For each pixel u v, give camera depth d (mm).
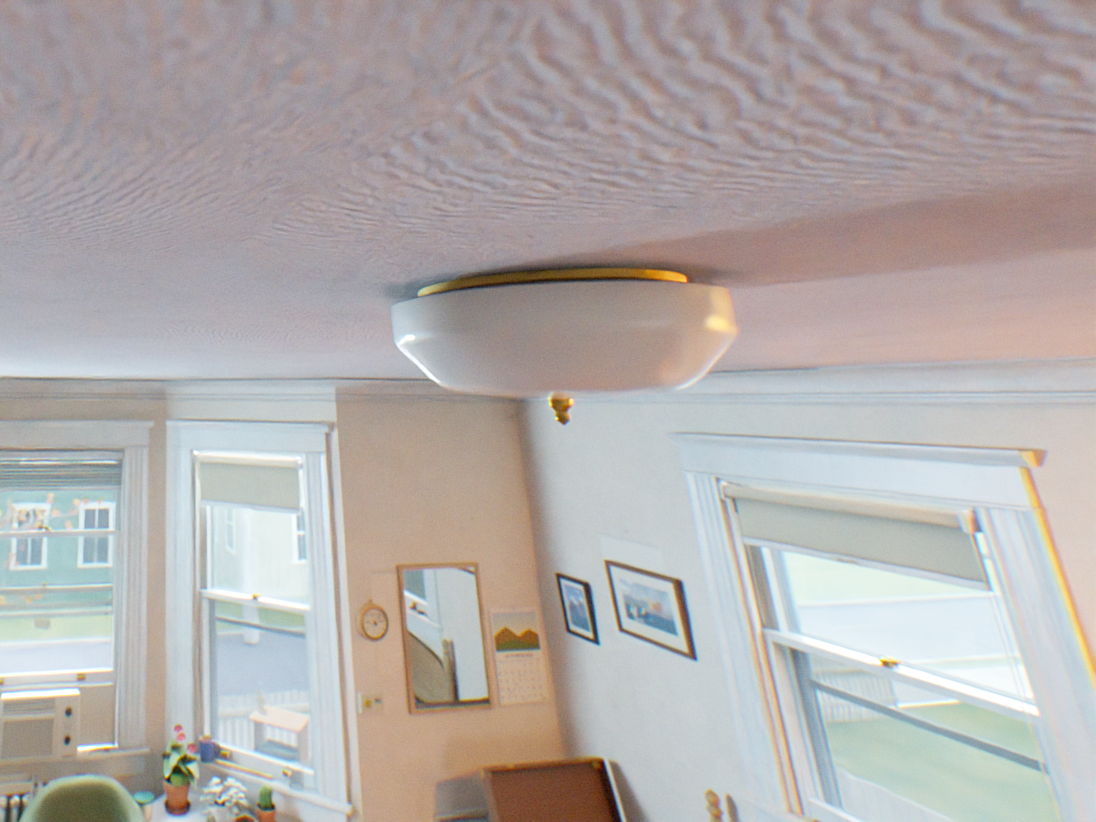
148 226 526
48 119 326
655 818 3104
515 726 3640
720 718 2851
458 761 3544
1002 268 666
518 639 3764
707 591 2938
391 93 296
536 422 3974
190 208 476
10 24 244
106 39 253
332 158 376
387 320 1126
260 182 418
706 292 652
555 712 3695
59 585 4248
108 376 3948
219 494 4235
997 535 2071
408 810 3441
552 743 3647
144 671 4094
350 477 3868
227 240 570
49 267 693
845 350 1689
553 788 3267
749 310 976
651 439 3244
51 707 3898
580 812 3236
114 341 1569
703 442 2968
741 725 2751
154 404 4570
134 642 4133
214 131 339
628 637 3298
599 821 3231
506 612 3795
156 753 4002
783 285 769
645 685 3194
